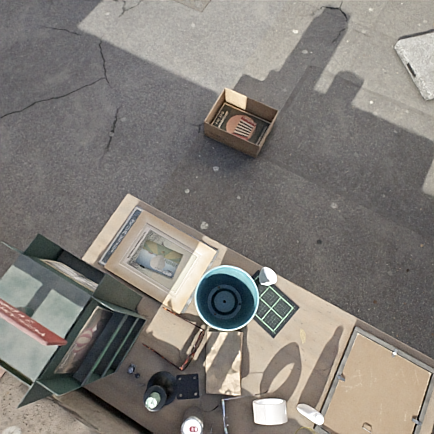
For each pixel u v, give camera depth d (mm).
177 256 1161
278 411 936
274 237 1974
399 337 1802
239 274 1024
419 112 2266
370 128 2222
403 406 1017
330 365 1061
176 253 1165
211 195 2056
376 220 2015
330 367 1059
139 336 1083
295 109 2264
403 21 2527
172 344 1076
